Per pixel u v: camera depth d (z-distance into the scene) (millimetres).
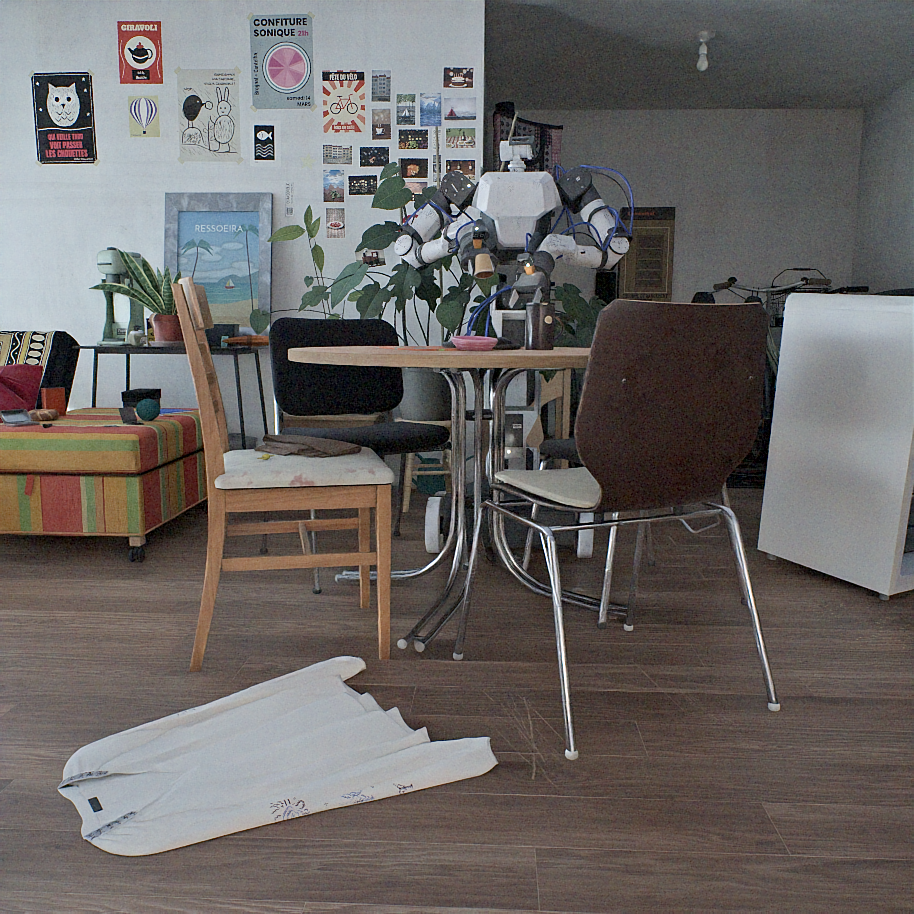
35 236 4099
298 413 2856
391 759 1515
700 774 1505
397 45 3890
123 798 1413
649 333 1519
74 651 2057
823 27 4343
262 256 4003
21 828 1329
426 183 3974
